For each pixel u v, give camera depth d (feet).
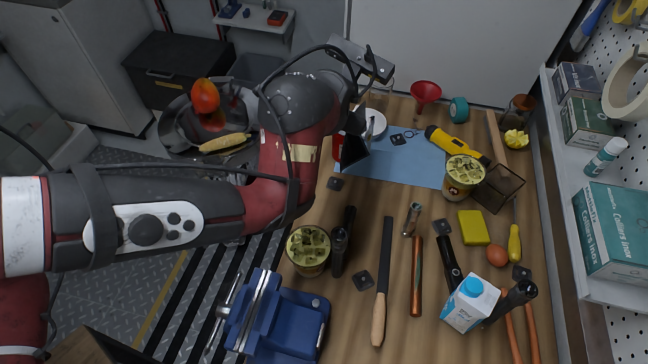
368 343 2.264
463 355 2.228
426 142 3.322
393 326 2.328
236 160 4.529
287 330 2.064
